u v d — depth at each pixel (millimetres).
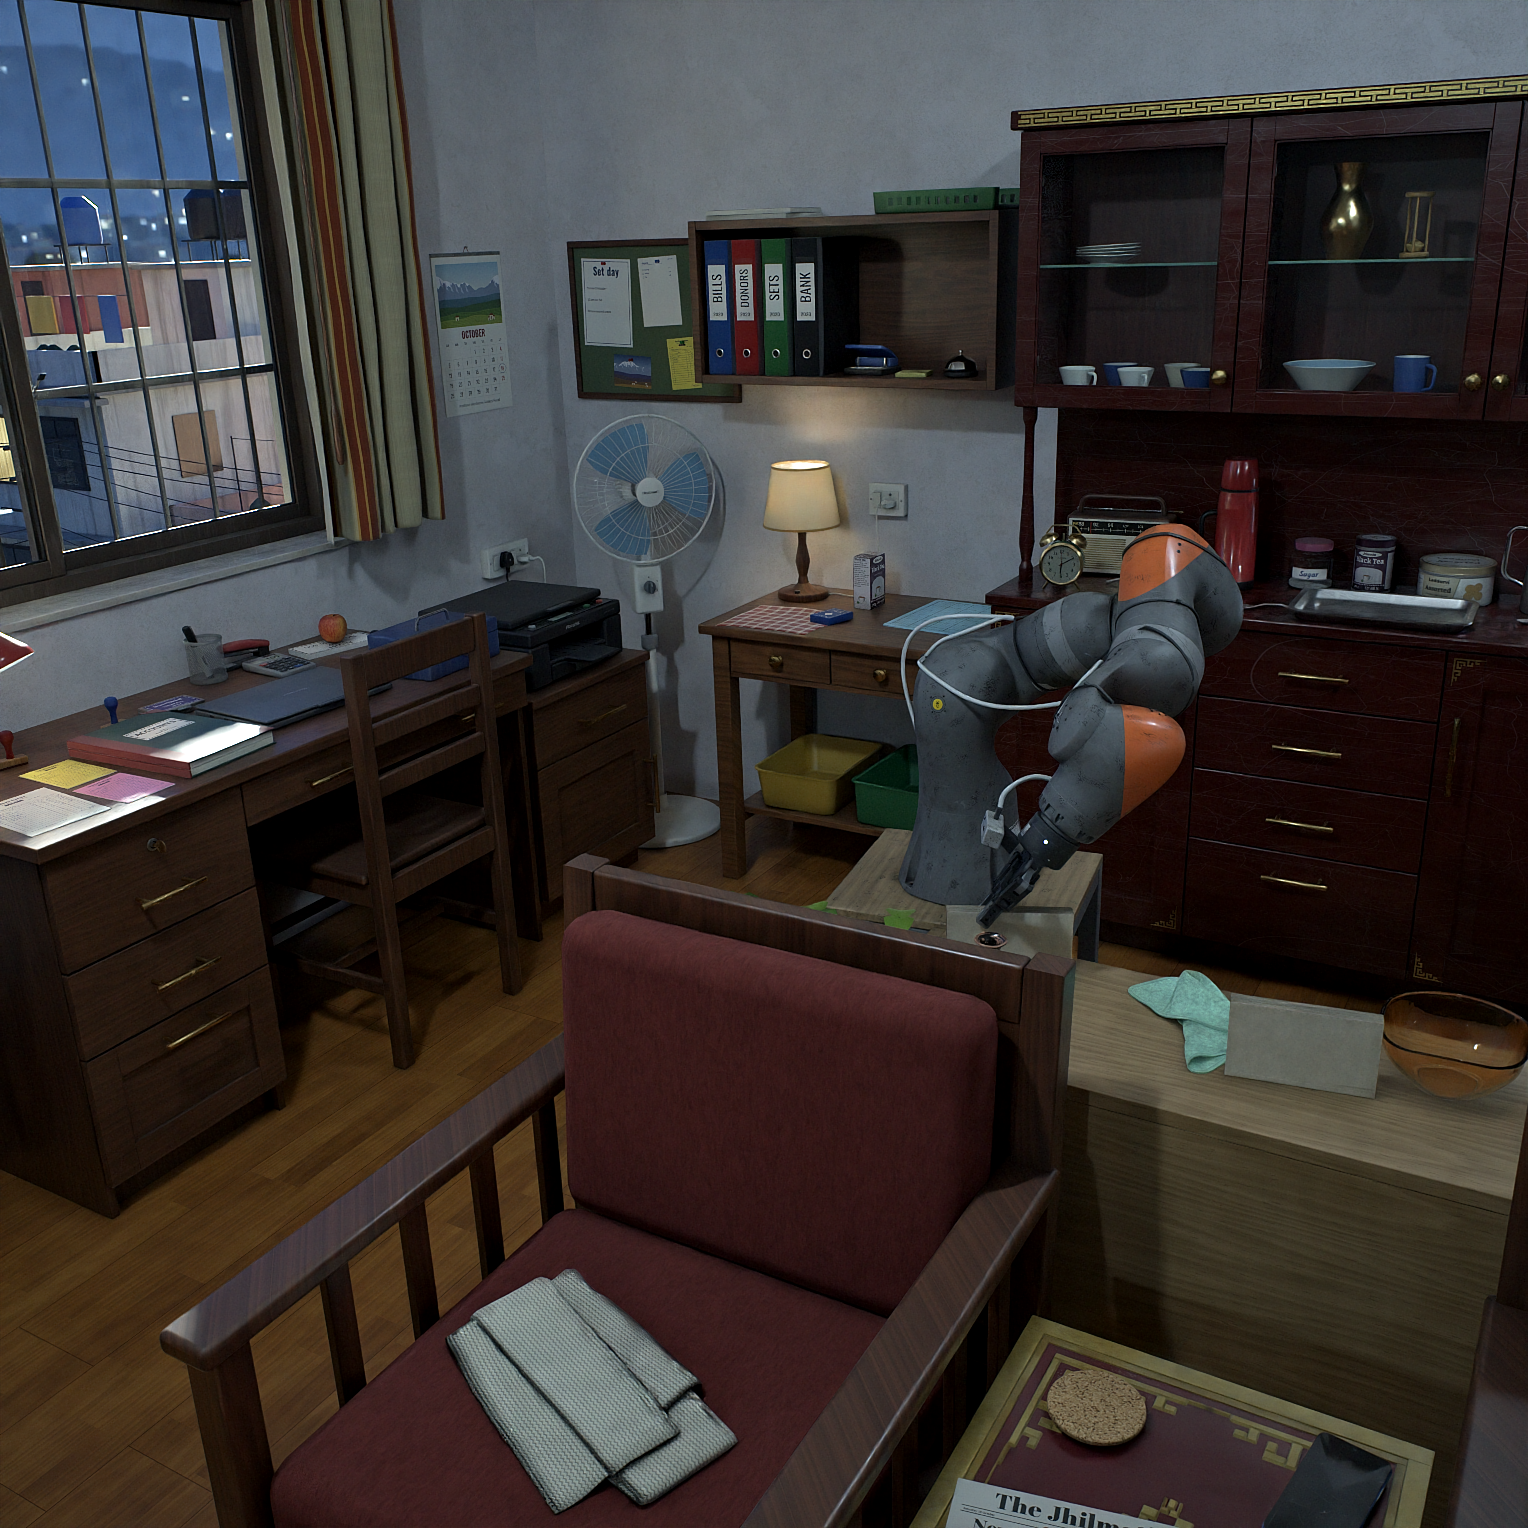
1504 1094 1792
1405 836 3141
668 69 3943
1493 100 2776
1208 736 3291
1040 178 3223
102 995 2604
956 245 3689
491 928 3802
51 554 3221
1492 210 2816
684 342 4160
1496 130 2774
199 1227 2687
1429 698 3031
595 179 4158
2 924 2589
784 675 3772
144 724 2956
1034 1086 1741
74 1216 2729
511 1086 1971
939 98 3607
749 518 4246
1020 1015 1739
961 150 3619
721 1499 1542
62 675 3132
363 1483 1576
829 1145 1779
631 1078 1915
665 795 4408
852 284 3812
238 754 2840
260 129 3563
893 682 3619
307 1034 3331
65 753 2901
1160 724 1949
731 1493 1548
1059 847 2006
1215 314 3128
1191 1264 1833
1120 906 3529
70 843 2488
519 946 3711
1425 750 3066
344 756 3027
